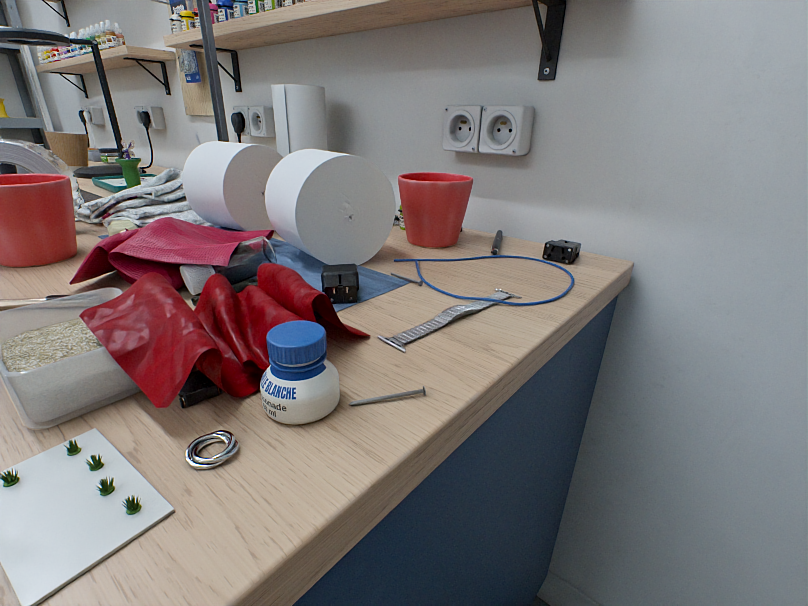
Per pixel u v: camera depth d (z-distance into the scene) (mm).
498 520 449
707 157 497
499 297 433
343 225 489
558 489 674
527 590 722
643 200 553
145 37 1304
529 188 649
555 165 613
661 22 488
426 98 720
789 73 433
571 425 607
